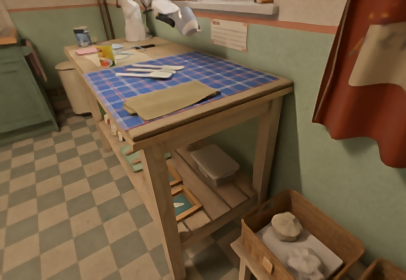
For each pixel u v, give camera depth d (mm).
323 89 708
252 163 1250
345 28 603
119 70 1023
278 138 1017
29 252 1248
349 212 841
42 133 2284
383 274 732
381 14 505
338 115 656
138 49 1367
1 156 2000
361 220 811
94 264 1177
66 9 2353
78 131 2300
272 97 806
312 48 743
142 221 1382
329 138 805
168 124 612
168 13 992
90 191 1606
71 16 2401
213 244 1240
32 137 2242
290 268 791
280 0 778
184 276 1084
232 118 785
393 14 492
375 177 717
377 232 776
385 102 600
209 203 1105
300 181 994
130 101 689
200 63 1059
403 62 539
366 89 584
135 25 1528
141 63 1102
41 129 2262
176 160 1388
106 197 1553
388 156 576
